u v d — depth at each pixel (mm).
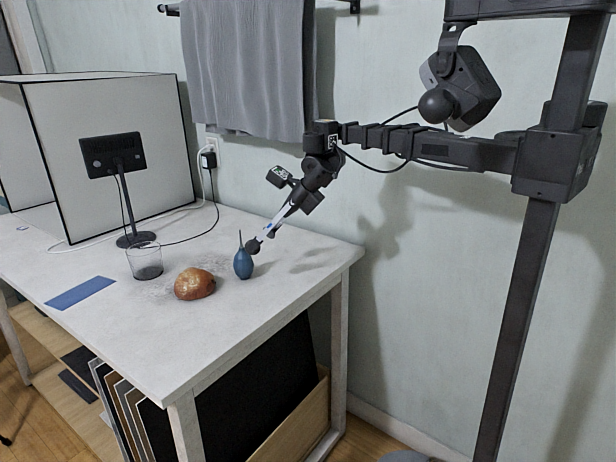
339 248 1233
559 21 781
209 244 1275
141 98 1356
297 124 1111
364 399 1516
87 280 1082
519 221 952
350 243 1263
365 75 1062
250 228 1385
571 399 1026
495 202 970
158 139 1441
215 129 1373
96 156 1170
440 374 1254
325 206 1304
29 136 1542
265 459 1158
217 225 1415
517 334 679
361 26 1024
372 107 1082
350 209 1246
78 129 1221
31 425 1561
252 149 1421
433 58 560
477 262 1051
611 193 825
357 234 1263
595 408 997
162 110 1428
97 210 1325
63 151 1202
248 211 1553
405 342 1296
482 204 991
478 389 1187
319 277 1077
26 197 1582
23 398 1684
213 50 1191
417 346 1271
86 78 1240
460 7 514
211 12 1151
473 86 527
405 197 1114
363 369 1462
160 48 1537
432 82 568
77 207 1272
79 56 1921
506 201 954
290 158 1325
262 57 1098
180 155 1531
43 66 2082
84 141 1139
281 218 988
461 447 1304
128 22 1602
